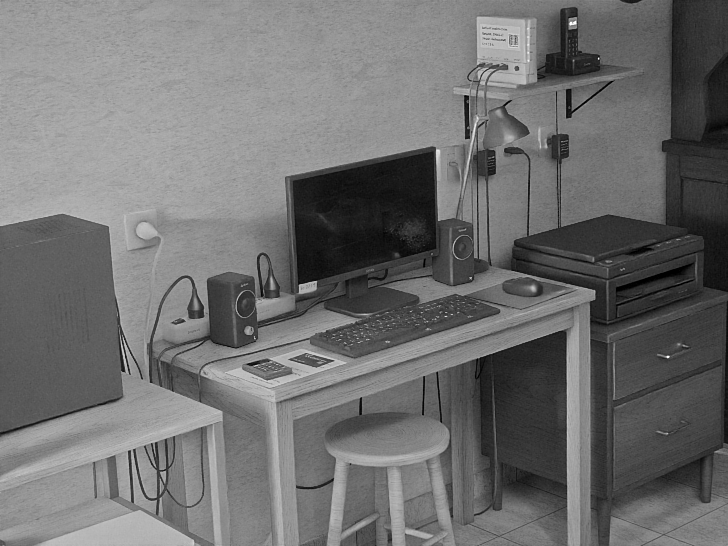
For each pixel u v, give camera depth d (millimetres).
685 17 4519
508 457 4169
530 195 4310
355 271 3618
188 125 3509
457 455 4144
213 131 3558
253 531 3848
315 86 3734
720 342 4124
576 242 4004
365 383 3301
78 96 3308
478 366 4290
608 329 3840
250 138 3631
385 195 3639
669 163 4646
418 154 3686
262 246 3711
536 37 3910
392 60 3884
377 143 3899
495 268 3942
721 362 4151
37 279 2936
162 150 3474
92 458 2851
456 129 4075
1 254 2876
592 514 4225
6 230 3022
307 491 3945
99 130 3357
